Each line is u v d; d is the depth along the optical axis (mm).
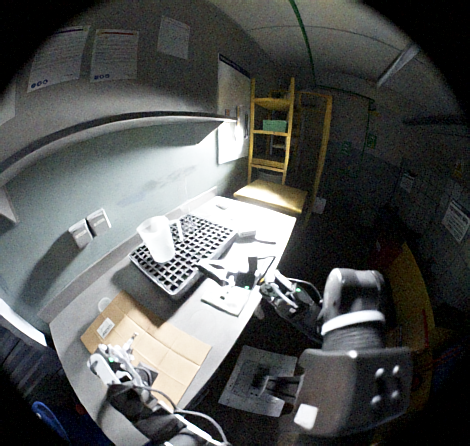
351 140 1839
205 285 541
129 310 419
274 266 615
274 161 1383
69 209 348
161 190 735
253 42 675
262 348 976
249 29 473
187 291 512
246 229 768
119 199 542
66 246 361
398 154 1326
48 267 286
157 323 399
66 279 367
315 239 2108
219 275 353
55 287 313
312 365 128
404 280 899
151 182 663
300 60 882
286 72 1325
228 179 1286
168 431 71
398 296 907
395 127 1100
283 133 1143
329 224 2456
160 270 541
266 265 621
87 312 368
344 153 2054
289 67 1143
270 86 1311
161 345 340
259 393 420
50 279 292
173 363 300
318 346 912
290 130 1103
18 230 153
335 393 57
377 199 2036
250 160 1485
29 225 198
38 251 242
